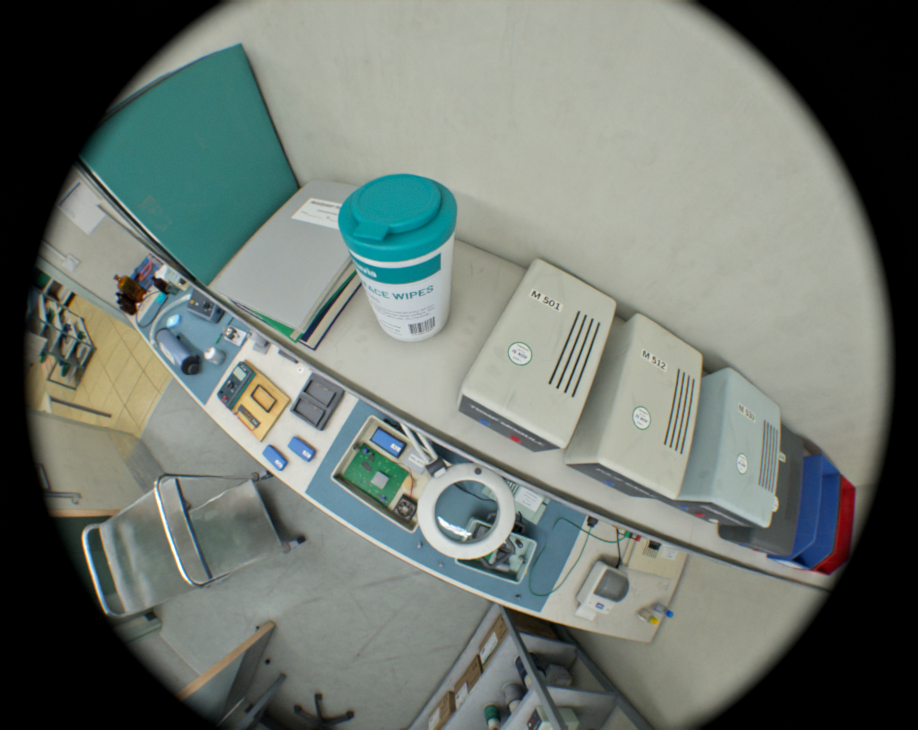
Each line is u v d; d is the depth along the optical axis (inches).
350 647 48.27
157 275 42.10
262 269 12.54
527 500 32.58
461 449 12.68
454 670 44.14
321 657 46.02
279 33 6.96
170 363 36.03
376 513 31.64
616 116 6.98
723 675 12.80
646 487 9.24
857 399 7.41
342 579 55.26
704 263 9.79
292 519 59.44
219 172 11.66
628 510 11.89
